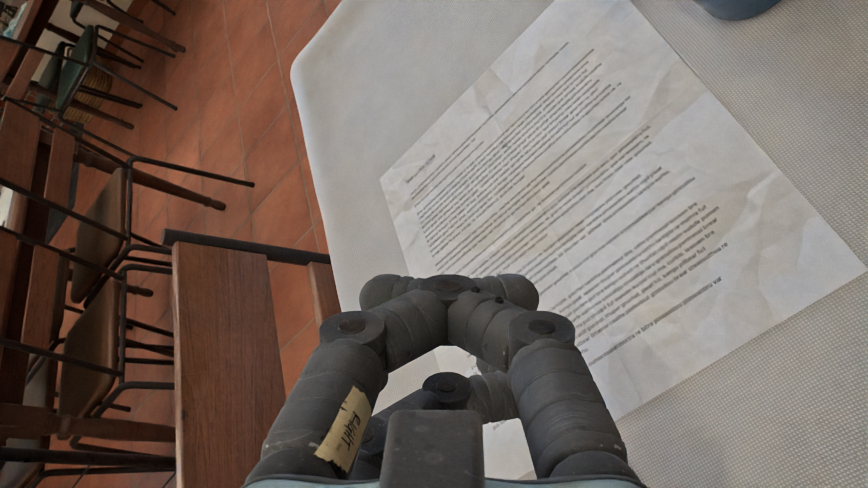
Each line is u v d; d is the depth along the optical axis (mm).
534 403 139
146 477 2413
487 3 552
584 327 390
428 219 523
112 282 1907
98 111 3756
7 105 1883
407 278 192
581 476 110
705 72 382
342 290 566
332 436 128
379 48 658
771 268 323
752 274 329
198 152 3015
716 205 353
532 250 436
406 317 171
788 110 341
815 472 285
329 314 682
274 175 2392
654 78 406
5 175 1735
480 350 171
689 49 395
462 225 492
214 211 2685
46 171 2087
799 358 303
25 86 3143
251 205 2455
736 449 310
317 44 741
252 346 602
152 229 3153
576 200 422
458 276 191
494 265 457
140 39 4426
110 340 1777
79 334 1965
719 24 385
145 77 4051
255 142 2597
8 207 1913
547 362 148
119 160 2175
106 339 1787
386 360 167
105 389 1713
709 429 322
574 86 452
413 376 482
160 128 3531
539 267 428
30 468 1933
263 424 555
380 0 685
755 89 357
